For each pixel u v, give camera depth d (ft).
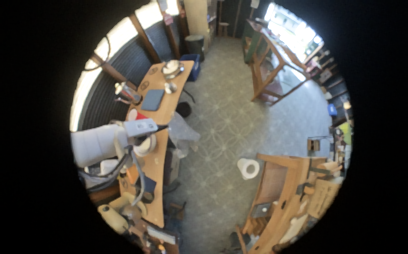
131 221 0.755
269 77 2.578
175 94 1.953
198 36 3.238
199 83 4.800
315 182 1.062
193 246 2.402
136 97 1.675
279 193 2.775
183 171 3.819
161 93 1.871
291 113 4.523
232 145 4.100
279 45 1.842
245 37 4.475
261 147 4.077
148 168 1.584
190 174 3.797
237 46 5.960
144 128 0.540
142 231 0.991
